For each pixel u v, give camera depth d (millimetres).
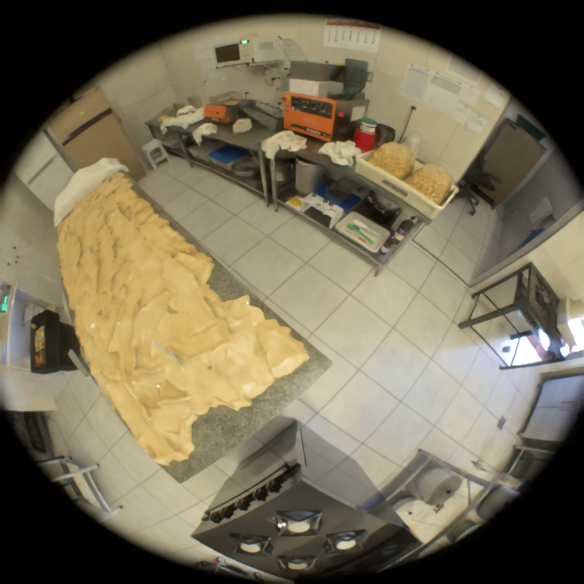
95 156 1420
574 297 665
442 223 1987
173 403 593
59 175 1175
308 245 1824
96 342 655
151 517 823
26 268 1056
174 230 879
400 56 462
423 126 887
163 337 679
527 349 1429
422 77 540
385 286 1689
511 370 1366
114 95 1100
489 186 1580
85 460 977
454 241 1898
